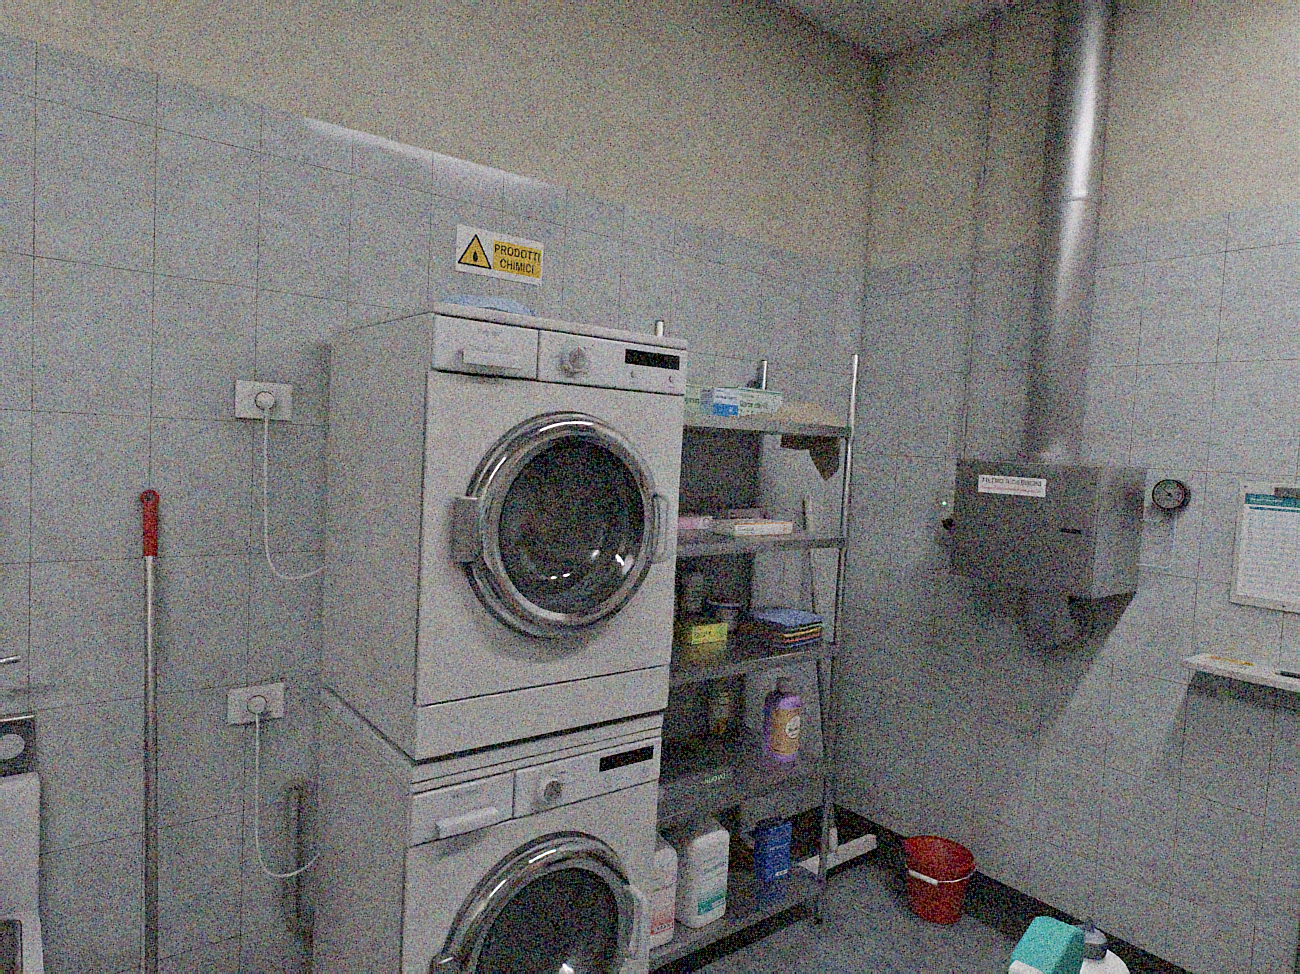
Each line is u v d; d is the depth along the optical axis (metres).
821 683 2.952
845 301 3.093
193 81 1.728
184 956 1.838
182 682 1.796
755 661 2.312
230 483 1.826
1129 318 2.410
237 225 1.798
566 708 1.687
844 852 2.920
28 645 1.622
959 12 2.747
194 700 1.813
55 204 1.598
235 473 1.831
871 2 2.711
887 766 3.056
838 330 3.080
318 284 1.912
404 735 1.527
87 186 1.627
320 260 1.911
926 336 2.941
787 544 2.360
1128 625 2.405
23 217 1.569
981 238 2.780
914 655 2.969
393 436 1.583
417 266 2.056
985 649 2.755
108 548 1.693
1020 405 2.667
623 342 1.704
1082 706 2.506
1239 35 2.202
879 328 3.100
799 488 3.008
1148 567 2.365
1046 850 2.589
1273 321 2.136
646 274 2.502
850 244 3.090
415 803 1.510
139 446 1.714
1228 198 2.219
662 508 1.806
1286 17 2.121
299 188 1.871
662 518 1.808
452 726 1.530
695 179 2.598
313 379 1.920
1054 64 2.375
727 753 2.611
